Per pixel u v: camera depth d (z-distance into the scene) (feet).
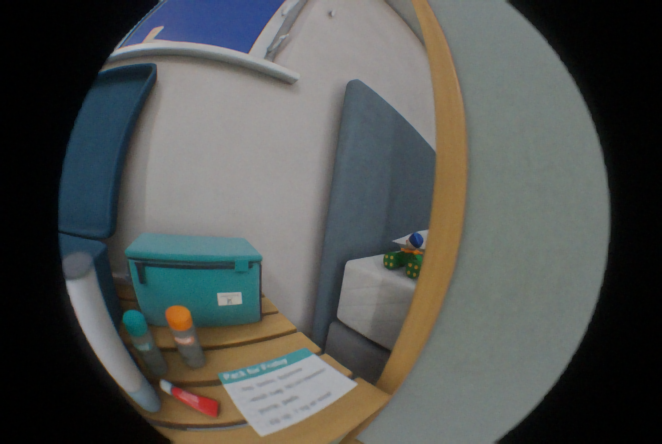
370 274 1.408
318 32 1.344
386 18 2.125
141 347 0.224
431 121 3.629
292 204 1.592
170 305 0.578
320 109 1.610
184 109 0.819
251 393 0.416
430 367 0.489
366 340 1.421
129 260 0.430
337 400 0.470
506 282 0.364
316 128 1.623
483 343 0.368
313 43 1.356
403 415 0.482
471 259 0.469
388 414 0.541
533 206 0.310
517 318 0.298
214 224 1.158
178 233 0.966
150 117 0.636
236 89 1.048
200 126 0.948
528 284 0.298
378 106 1.783
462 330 0.444
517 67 0.228
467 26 0.316
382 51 2.131
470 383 0.337
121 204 0.595
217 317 0.756
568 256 0.175
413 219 2.693
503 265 0.382
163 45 0.366
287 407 0.394
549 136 0.221
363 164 1.732
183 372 0.352
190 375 0.361
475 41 0.330
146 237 0.646
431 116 3.628
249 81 1.095
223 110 1.034
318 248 1.861
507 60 0.252
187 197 0.989
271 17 1.274
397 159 2.150
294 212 1.617
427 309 0.532
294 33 1.315
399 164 2.196
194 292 0.675
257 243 1.418
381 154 1.910
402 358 0.559
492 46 0.275
